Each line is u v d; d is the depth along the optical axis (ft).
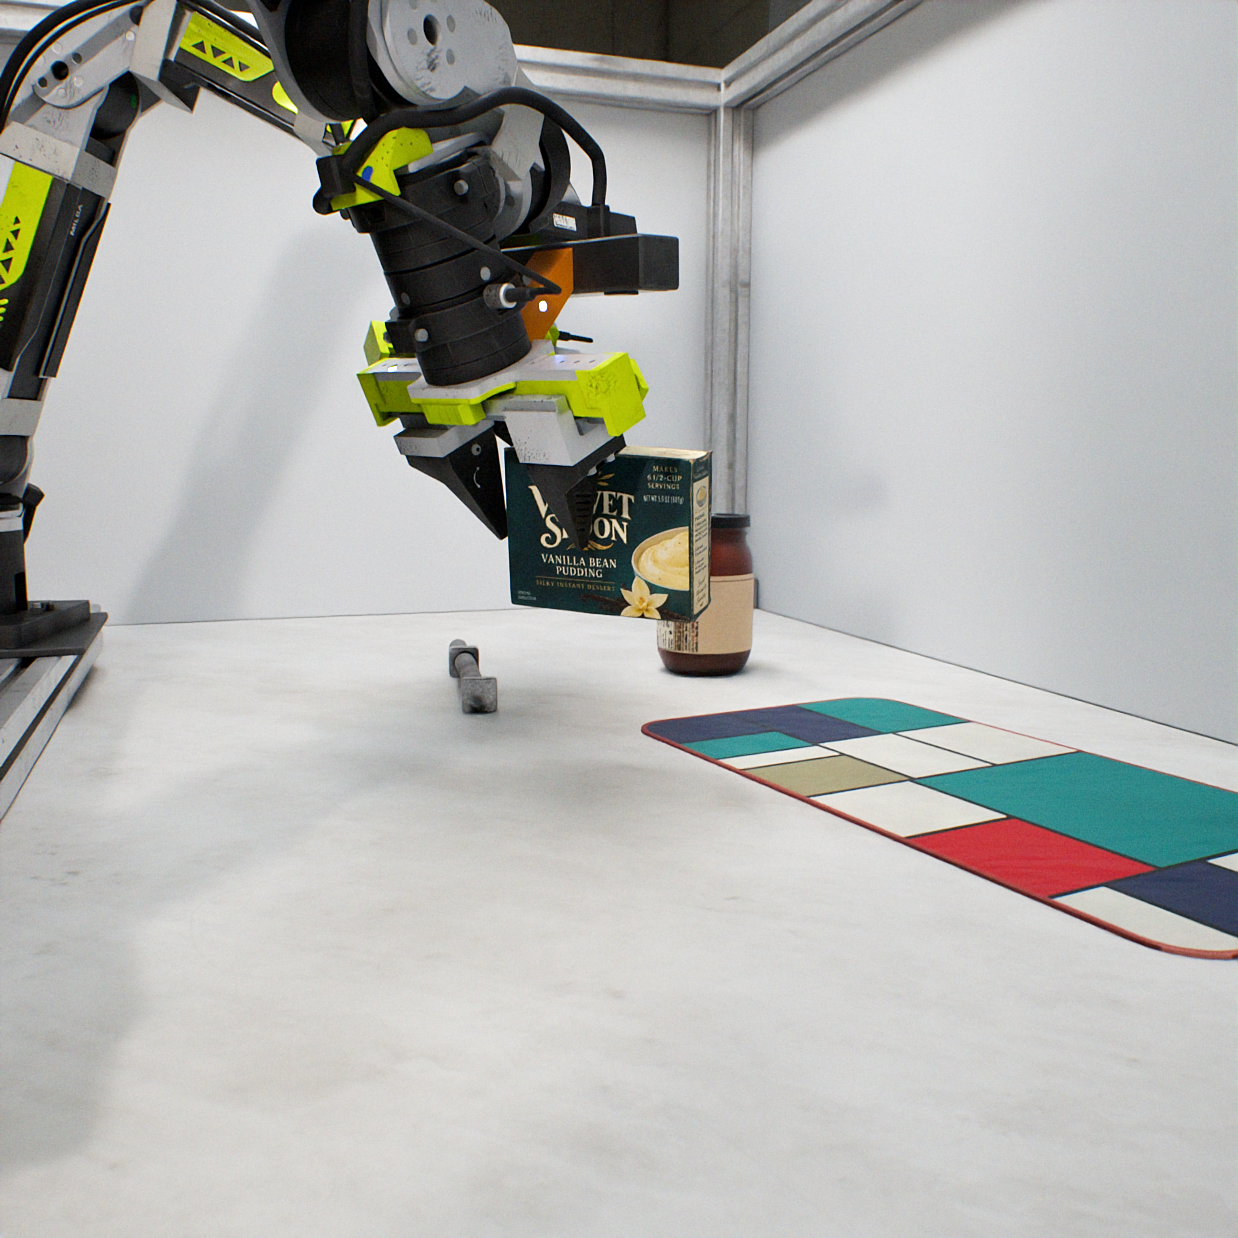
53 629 2.790
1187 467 2.469
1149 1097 1.068
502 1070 1.112
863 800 1.968
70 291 2.734
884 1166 0.963
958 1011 1.233
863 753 2.279
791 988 1.285
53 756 2.258
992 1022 1.209
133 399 3.909
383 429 4.185
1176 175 2.462
